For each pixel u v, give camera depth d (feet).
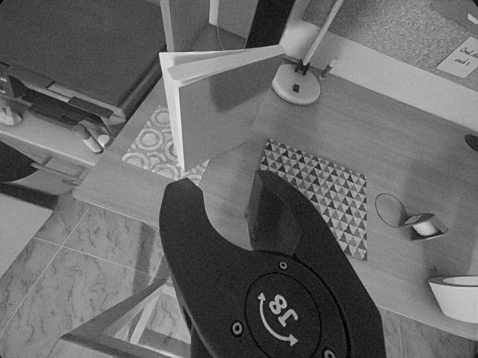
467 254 1.420
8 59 1.210
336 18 1.569
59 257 2.887
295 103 1.668
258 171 0.484
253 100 0.984
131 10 1.618
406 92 1.953
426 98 1.950
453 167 1.769
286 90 1.646
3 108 1.522
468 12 1.320
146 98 1.402
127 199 1.101
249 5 1.714
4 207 2.283
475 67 1.575
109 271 2.935
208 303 0.220
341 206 1.351
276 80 1.672
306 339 0.202
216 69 0.674
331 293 0.244
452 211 1.556
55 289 2.740
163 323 2.820
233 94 0.834
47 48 1.299
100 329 0.922
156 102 1.405
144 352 0.877
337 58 1.713
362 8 1.478
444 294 1.100
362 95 1.937
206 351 0.216
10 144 1.881
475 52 1.502
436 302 1.229
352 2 1.465
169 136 1.309
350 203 1.376
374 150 1.659
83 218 3.144
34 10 1.407
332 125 1.678
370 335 0.211
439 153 1.810
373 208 1.417
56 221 3.058
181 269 0.247
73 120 1.551
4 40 1.257
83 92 1.245
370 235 1.323
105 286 2.856
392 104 1.975
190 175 1.231
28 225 2.663
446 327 1.179
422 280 1.268
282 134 1.522
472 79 1.660
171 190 0.397
